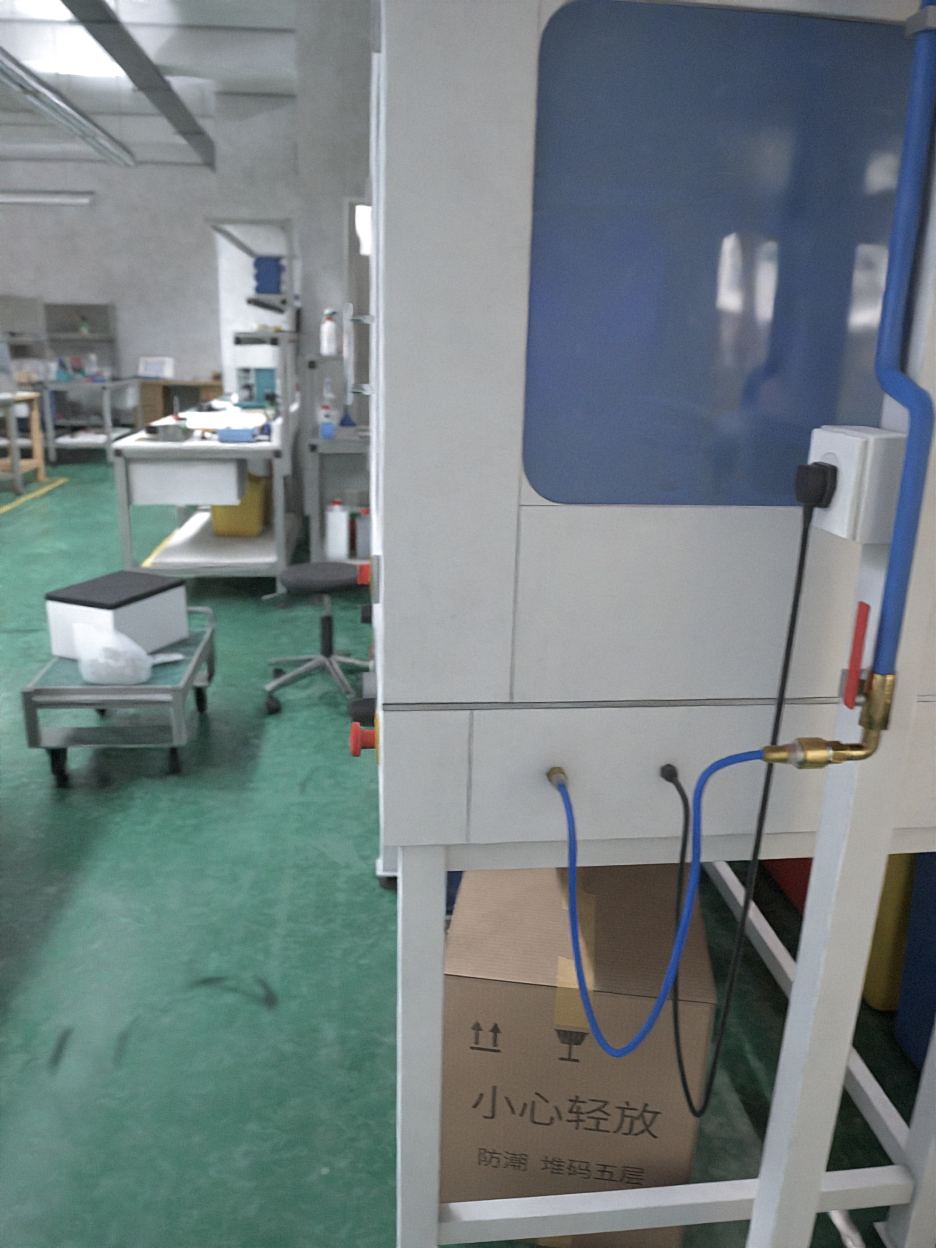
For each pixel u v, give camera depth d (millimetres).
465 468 865
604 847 1035
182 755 2812
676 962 864
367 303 6791
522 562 897
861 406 1488
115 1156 1468
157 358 11754
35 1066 1646
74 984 1863
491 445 861
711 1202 1215
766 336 1839
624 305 2956
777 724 862
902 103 1352
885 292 757
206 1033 1744
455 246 806
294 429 5099
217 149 8038
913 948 1689
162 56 6222
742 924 929
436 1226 1165
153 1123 1535
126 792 2661
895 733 852
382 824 966
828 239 1584
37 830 2440
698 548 911
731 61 1151
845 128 1518
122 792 2660
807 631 949
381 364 845
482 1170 1315
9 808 2548
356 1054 1705
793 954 2020
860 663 773
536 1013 1223
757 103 1799
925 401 718
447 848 1015
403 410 843
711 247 1915
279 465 4323
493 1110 1280
